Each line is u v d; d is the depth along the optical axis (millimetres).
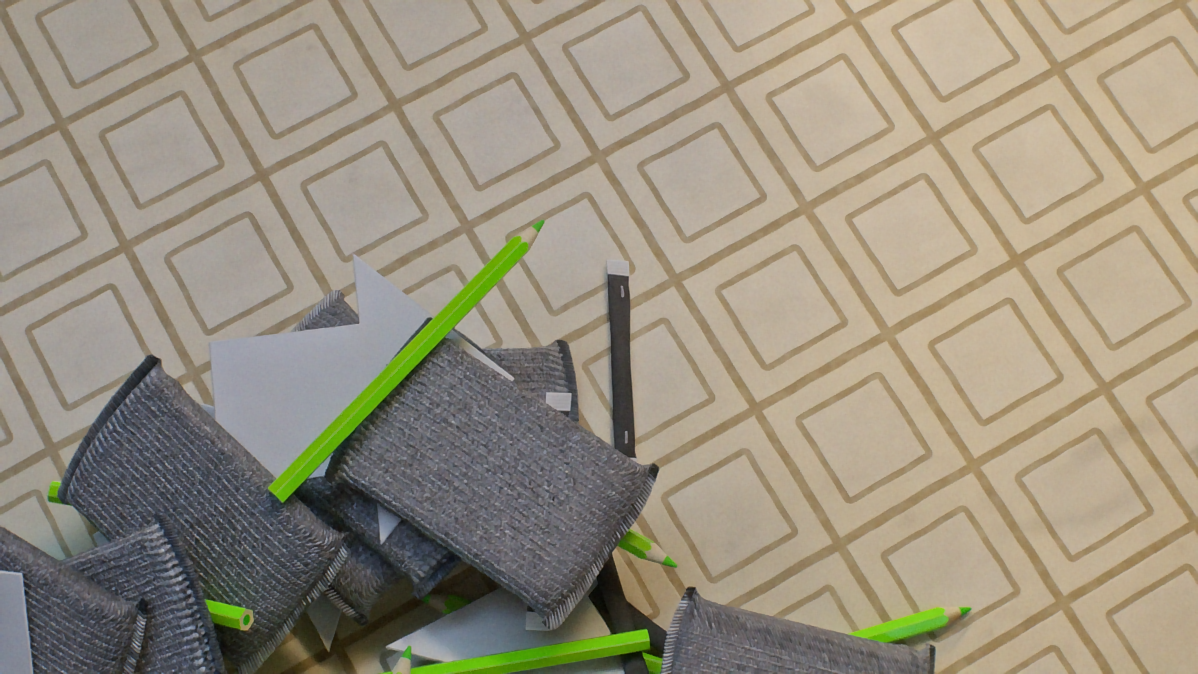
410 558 827
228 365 845
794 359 913
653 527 888
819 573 881
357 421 810
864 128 949
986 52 962
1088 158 944
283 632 822
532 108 953
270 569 809
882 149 946
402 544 828
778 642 830
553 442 819
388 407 823
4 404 908
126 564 803
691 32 966
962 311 920
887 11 969
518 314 920
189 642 794
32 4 972
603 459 818
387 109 953
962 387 908
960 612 870
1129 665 868
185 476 819
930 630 866
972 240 931
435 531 812
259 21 968
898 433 902
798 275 926
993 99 954
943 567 882
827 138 948
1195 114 951
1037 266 927
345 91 956
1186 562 882
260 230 934
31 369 913
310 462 802
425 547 828
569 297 923
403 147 947
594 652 842
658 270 927
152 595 798
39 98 956
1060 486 894
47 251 931
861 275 926
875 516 890
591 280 925
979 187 939
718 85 957
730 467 897
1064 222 934
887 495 893
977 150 945
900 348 914
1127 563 882
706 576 881
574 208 937
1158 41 963
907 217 935
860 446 900
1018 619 875
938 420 903
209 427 817
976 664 869
